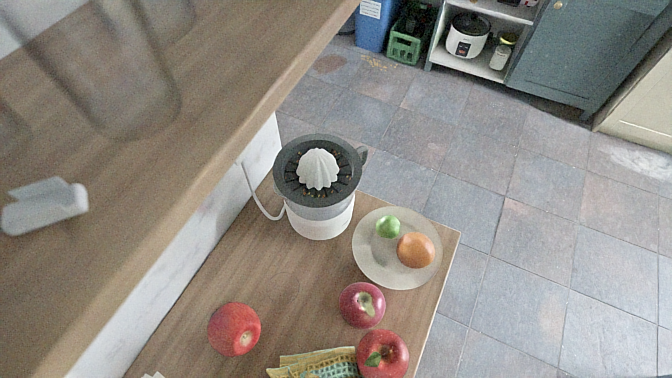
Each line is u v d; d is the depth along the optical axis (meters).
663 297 1.544
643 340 1.452
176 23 0.291
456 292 1.546
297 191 0.585
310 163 0.559
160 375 0.565
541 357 1.415
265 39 0.281
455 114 2.096
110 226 0.195
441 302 1.523
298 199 0.557
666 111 1.766
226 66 0.264
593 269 1.608
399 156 1.931
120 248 0.188
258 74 0.260
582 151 1.961
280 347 0.590
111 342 0.514
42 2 0.279
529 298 1.536
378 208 0.712
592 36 1.705
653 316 1.502
